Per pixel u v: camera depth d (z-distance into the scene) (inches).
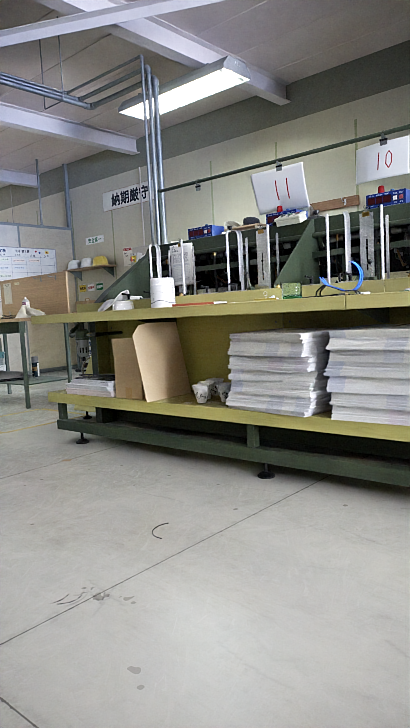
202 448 107.16
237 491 91.98
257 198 136.58
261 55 201.38
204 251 138.78
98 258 305.76
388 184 205.85
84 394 127.34
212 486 95.33
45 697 44.31
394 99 201.09
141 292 150.57
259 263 128.00
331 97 216.64
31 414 179.09
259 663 47.08
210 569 64.72
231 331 115.98
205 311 98.47
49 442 136.63
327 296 82.70
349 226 104.47
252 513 81.71
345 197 216.45
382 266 103.29
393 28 186.82
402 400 78.31
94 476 105.24
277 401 91.60
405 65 197.33
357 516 78.35
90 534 77.16
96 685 45.42
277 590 59.07
